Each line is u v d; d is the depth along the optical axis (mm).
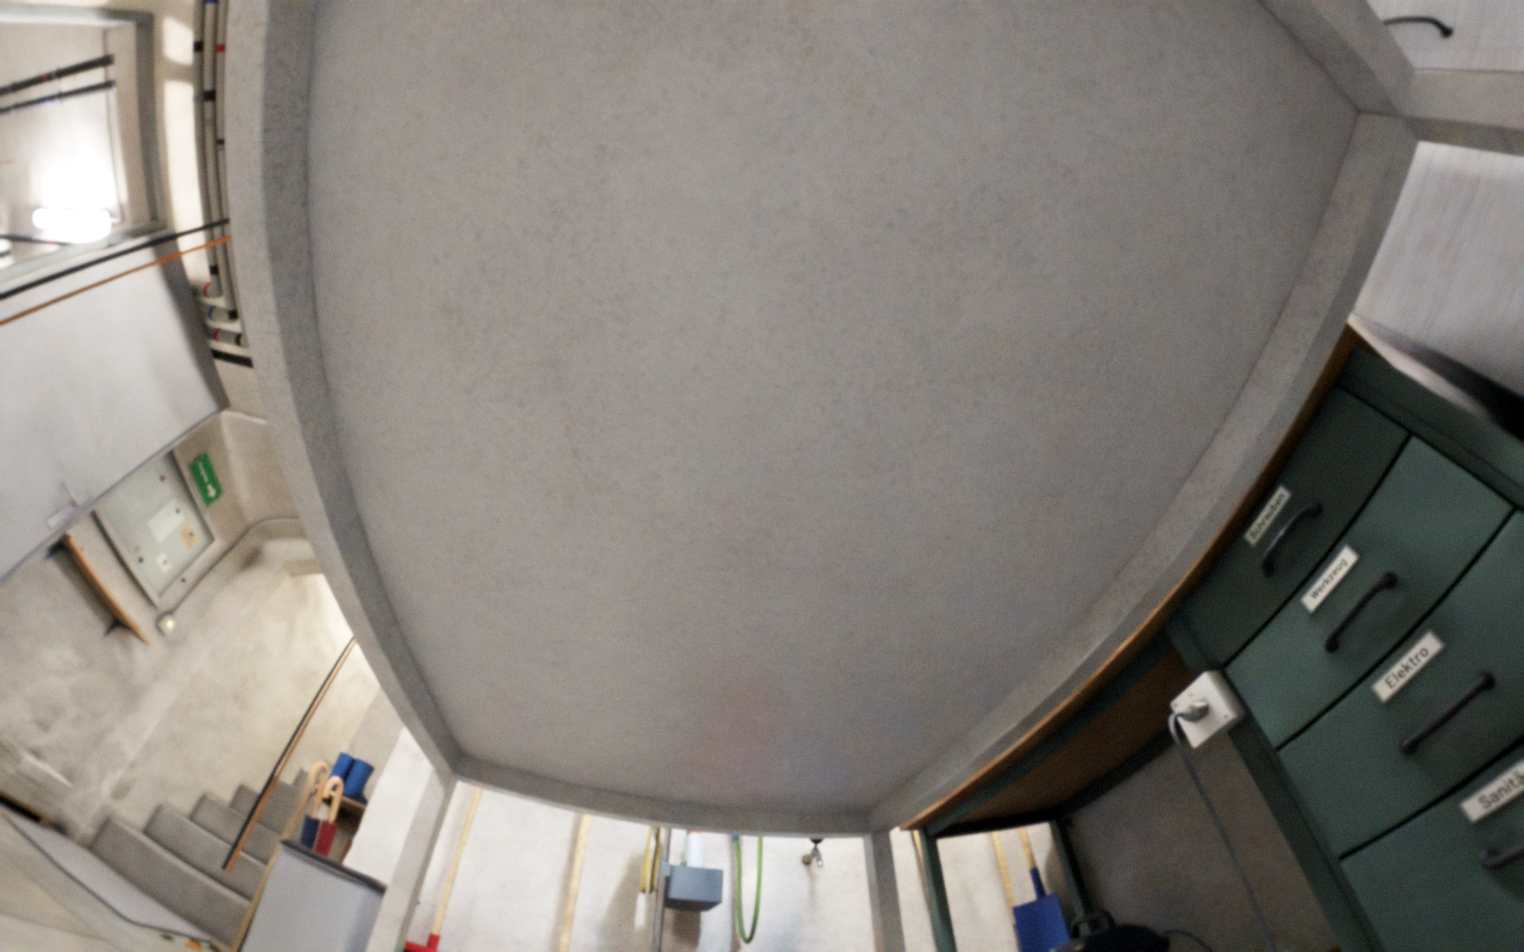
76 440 871
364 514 412
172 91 1005
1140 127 245
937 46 232
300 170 242
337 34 204
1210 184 258
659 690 547
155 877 705
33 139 989
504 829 1202
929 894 971
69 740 742
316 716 2462
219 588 1853
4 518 564
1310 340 272
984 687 563
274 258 244
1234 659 487
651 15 224
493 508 402
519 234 287
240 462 1990
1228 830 669
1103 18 211
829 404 352
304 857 615
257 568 2107
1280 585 447
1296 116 219
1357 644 315
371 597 443
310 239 275
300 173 243
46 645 741
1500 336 223
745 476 384
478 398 347
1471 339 262
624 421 358
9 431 597
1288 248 274
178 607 1517
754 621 475
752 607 463
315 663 2513
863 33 230
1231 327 314
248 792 1603
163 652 1387
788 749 636
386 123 241
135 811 884
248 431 1959
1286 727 370
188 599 1590
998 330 323
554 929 977
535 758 693
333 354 324
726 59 239
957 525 413
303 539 2424
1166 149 250
